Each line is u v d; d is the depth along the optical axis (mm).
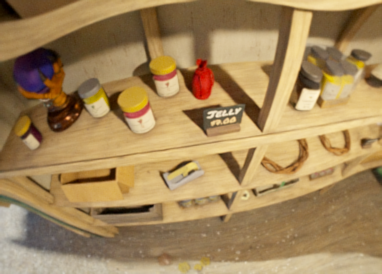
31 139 445
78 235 1440
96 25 470
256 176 761
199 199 1066
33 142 456
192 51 608
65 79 607
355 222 1222
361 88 519
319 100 470
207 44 591
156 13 470
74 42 496
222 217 1479
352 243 1138
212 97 525
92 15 168
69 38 477
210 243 1371
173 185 730
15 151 492
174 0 173
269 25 531
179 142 454
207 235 1409
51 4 181
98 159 434
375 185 1372
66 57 533
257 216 1448
